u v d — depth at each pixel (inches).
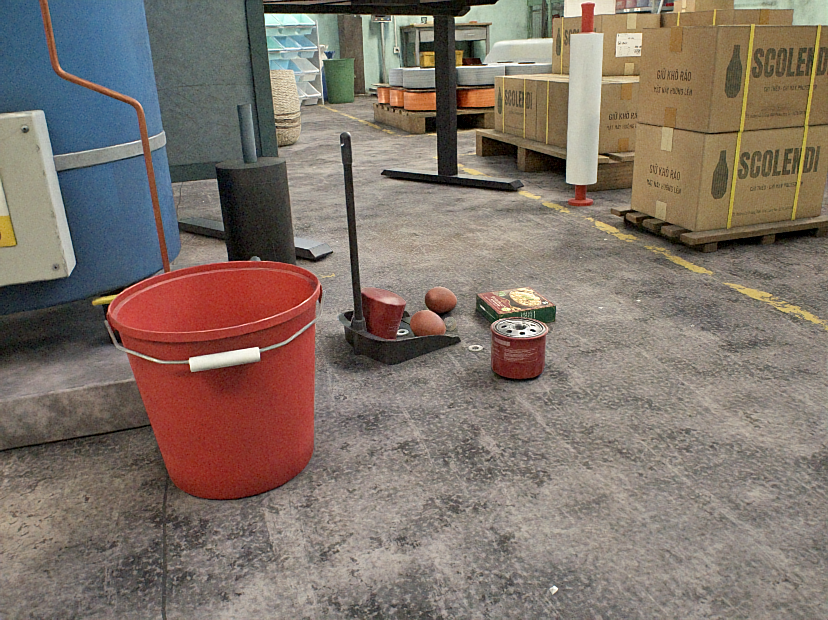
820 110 72.72
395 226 87.61
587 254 73.29
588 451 38.38
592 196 100.00
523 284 65.06
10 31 35.72
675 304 58.78
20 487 36.87
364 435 40.93
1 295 39.54
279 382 33.80
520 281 65.90
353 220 48.04
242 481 34.96
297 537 32.50
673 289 62.26
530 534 32.08
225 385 32.22
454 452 38.86
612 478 35.91
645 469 36.51
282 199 56.06
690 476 35.72
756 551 30.18
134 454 39.75
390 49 332.29
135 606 28.54
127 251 43.77
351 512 34.14
